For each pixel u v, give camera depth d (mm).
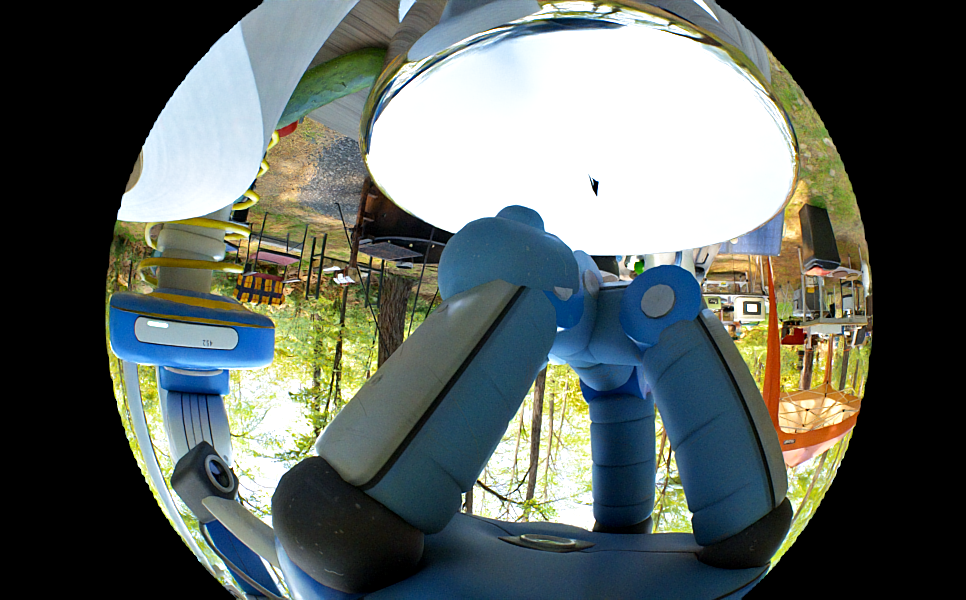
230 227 386
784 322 3429
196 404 267
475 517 68
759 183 105
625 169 132
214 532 170
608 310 62
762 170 93
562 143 119
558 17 54
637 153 116
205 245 366
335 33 172
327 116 314
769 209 125
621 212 184
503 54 71
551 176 150
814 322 1660
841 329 1347
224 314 267
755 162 90
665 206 163
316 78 191
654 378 50
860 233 754
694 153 103
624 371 74
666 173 127
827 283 2728
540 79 82
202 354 231
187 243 327
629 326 56
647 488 69
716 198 136
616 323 60
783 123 55
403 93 90
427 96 93
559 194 171
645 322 54
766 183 102
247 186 51
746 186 113
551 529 66
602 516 72
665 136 98
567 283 56
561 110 97
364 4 142
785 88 428
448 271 52
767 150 77
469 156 137
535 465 13802
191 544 155
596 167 135
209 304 257
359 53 192
